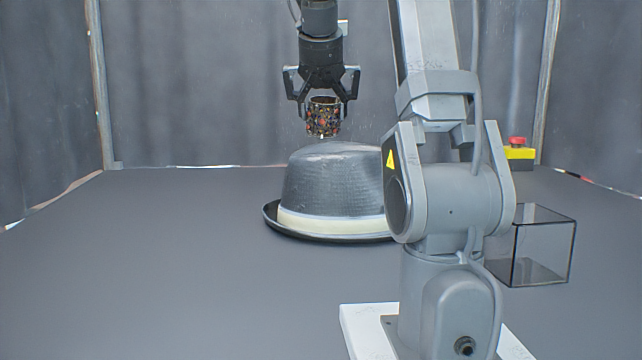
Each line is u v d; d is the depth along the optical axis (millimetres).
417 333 374
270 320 468
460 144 380
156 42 1136
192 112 1166
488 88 1234
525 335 443
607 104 1017
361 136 1237
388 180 375
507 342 400
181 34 1125
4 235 701
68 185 985
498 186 351
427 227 344
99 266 593
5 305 493
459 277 339
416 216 336
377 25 1167
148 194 936
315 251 647
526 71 1233
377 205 698
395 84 1209
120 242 676
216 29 1135
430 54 370
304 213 704
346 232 688
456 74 368
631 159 961
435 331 338
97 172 3069
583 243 682
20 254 629
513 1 1176
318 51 771
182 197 915
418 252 364
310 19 748
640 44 926
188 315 476
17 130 799
